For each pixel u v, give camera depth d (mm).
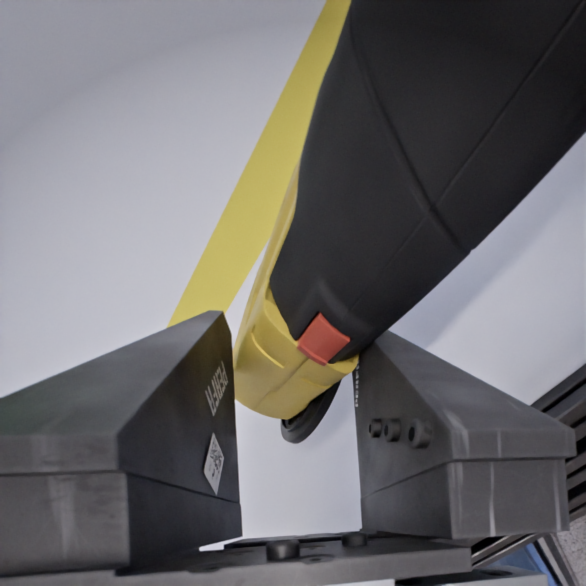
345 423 238
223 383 84
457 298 185
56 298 169
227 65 122
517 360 214
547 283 183
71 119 127
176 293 172
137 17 113
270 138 135
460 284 180
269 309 69
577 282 184
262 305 68
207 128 132
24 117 126
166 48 118
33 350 185
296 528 319
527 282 182
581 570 1707
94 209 146
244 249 161
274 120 132
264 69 123
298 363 82
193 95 126
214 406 73
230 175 142
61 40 115
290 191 66
